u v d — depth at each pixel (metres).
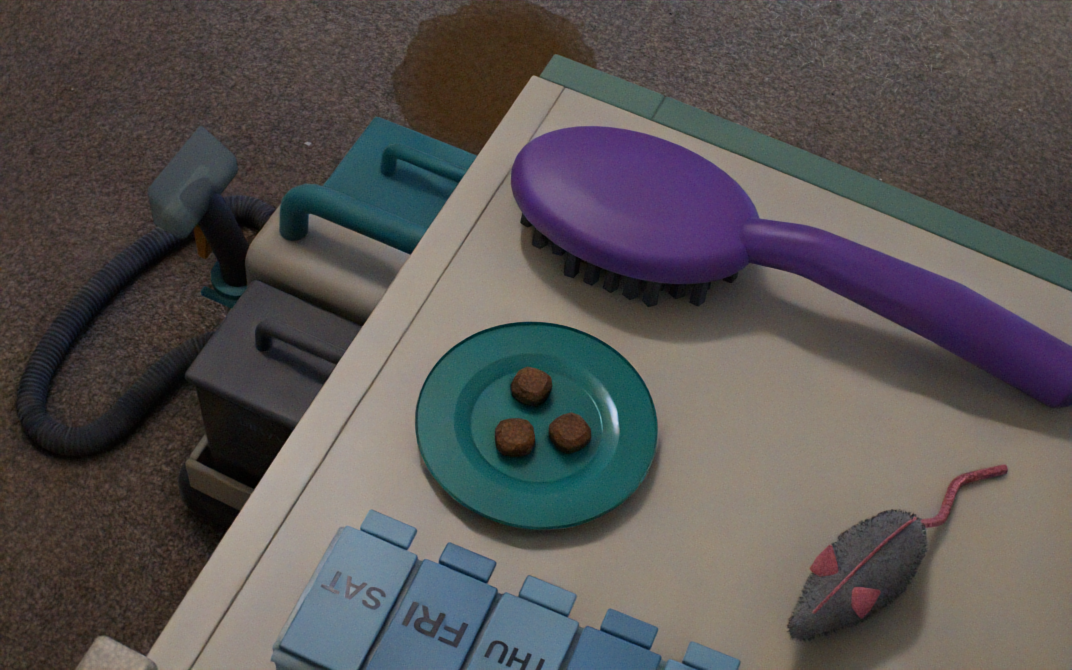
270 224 1.302
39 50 1.771
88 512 1.418
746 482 0.551
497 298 0.590
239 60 1.787
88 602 1.364
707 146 0.648
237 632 0.498
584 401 0.559
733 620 0.518
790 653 0.512
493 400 0.556
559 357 0.567
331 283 1.273
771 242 0.572
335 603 0.479
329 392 0.557
